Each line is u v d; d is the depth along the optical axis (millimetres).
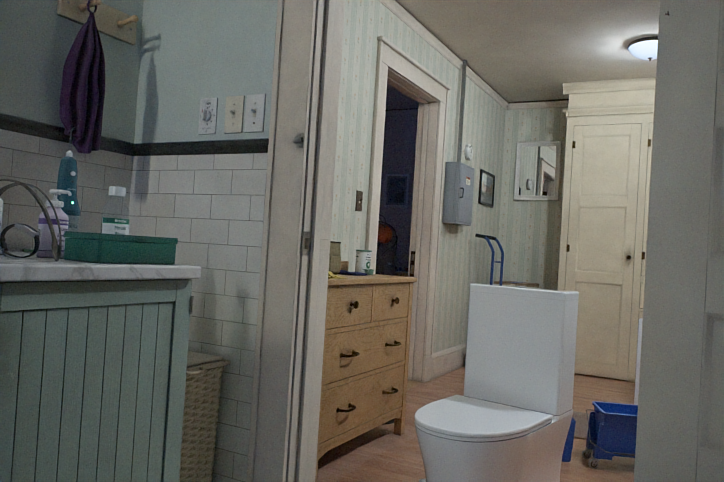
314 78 1761
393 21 3777
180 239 1954
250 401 1797
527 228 5885
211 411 1764
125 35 2017
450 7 3808
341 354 2539
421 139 4524
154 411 1379
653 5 3597
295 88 1764
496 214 5914
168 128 2017
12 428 1090
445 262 4761
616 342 5019
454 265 4944
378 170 3654
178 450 1443
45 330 1138
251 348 1804
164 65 2038
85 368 1216
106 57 1978
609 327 5049
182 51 2003
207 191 1910
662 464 1205
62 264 1136
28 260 1206
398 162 6555
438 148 4476
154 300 1358
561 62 4720
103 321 1248
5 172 1695
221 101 1916
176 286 1415
